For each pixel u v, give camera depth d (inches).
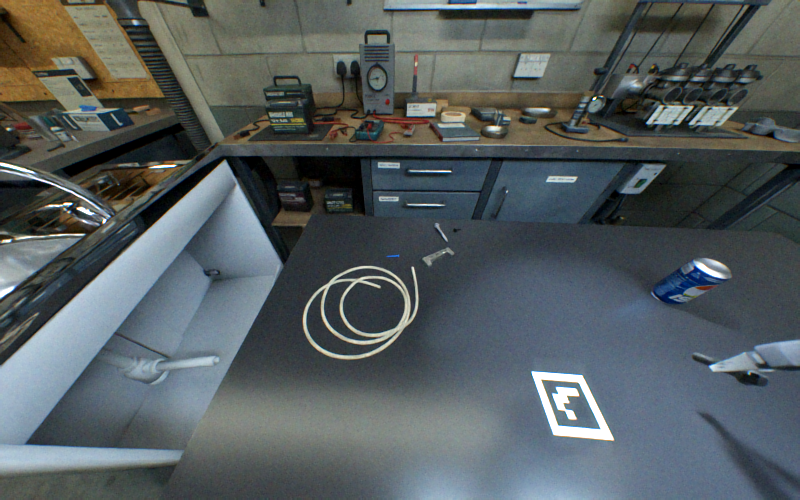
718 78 29.19
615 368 16.34
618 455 12.88
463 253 25.39
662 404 14.65
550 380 15.83
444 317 19.58
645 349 17.30
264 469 12.71
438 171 32.76
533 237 27.31
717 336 17.95
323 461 12.94
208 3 37.65
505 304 20.46
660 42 38.61
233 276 51.38
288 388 15.71
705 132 33.06
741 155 29.21
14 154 28.97
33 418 12.78
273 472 12.62
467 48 40.68
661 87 30.79
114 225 17.70
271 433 13.90
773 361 9.04
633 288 21.58
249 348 17.79
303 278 22.98
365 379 16.07
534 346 17.62
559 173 33.61
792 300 20.33
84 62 42.66
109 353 23.93
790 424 13.68
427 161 33.17
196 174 26.78
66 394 25.71
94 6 37.25
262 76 45.08
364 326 19.05
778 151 28.55
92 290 16.06
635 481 12.09
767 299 20.45
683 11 35.76
